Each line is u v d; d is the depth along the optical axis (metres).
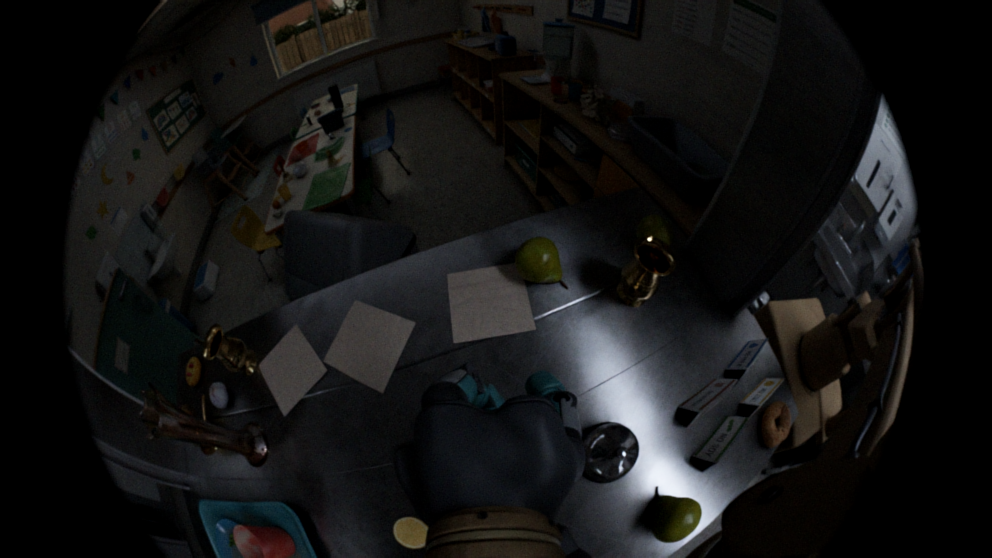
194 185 1.776
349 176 1.360
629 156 0.916
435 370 0.383
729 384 0.289
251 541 0.152
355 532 0.242
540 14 1.369
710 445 0.269
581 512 0.262
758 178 0.259
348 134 1.680
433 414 0.122
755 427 0.274
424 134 2.503
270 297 1.551
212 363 0.373
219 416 0.314
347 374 0.376
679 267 0.457
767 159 0.230
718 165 0.762
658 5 0.632
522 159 2.010
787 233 0.244
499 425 0.122
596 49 1.158
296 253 0.715
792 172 0.195
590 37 1.137
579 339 0.398
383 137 1.999
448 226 1.784
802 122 0.143
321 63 2.395
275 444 0.305
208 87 1.598
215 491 0.218
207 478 0.228
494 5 1.754
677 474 0.269
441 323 0.422
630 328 0.401
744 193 0.295
